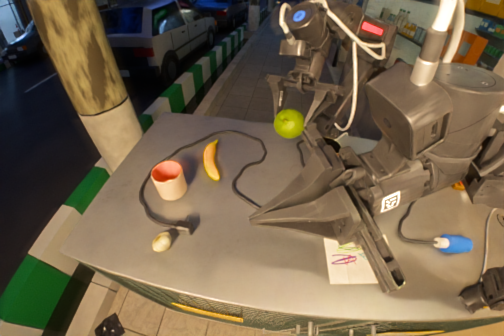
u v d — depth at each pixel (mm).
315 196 185
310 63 365
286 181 606
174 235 474
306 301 388
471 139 116
